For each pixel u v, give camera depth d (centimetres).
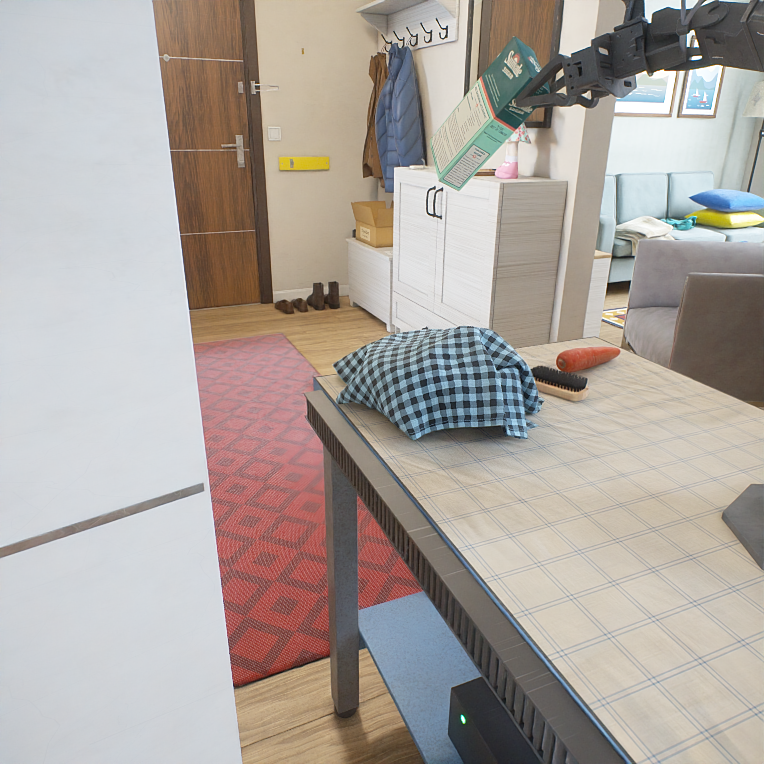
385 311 368.7
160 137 28.8
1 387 28.2
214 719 42.7
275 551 178.4
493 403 78.9
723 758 41.4
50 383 29.4
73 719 36.0
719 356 204.4
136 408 32.3
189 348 33.0
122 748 38.8
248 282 417.2
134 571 35.3
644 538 63.6
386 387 82.9
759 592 56.4
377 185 430.5
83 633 34.6
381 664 112.8
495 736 88.2
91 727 36.9
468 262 274.4
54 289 28.2
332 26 381.6
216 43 359.0
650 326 240.8
